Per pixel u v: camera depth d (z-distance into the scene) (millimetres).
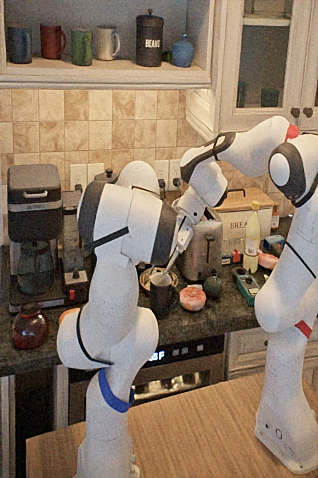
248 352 1887
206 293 1868
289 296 1369
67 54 1981
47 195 1642
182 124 2233
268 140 1392
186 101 2210
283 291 1372
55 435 1463
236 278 1972
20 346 1561
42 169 1768
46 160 2066
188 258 1923
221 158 1522
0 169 2022
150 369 1736
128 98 2119
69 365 1204
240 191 2366
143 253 1008
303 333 1447
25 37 1713
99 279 1006
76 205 1770
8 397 1582
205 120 2002
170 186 2269
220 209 2184
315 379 2023
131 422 1518
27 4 1890
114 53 1924
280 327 1379
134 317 1127
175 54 1928
